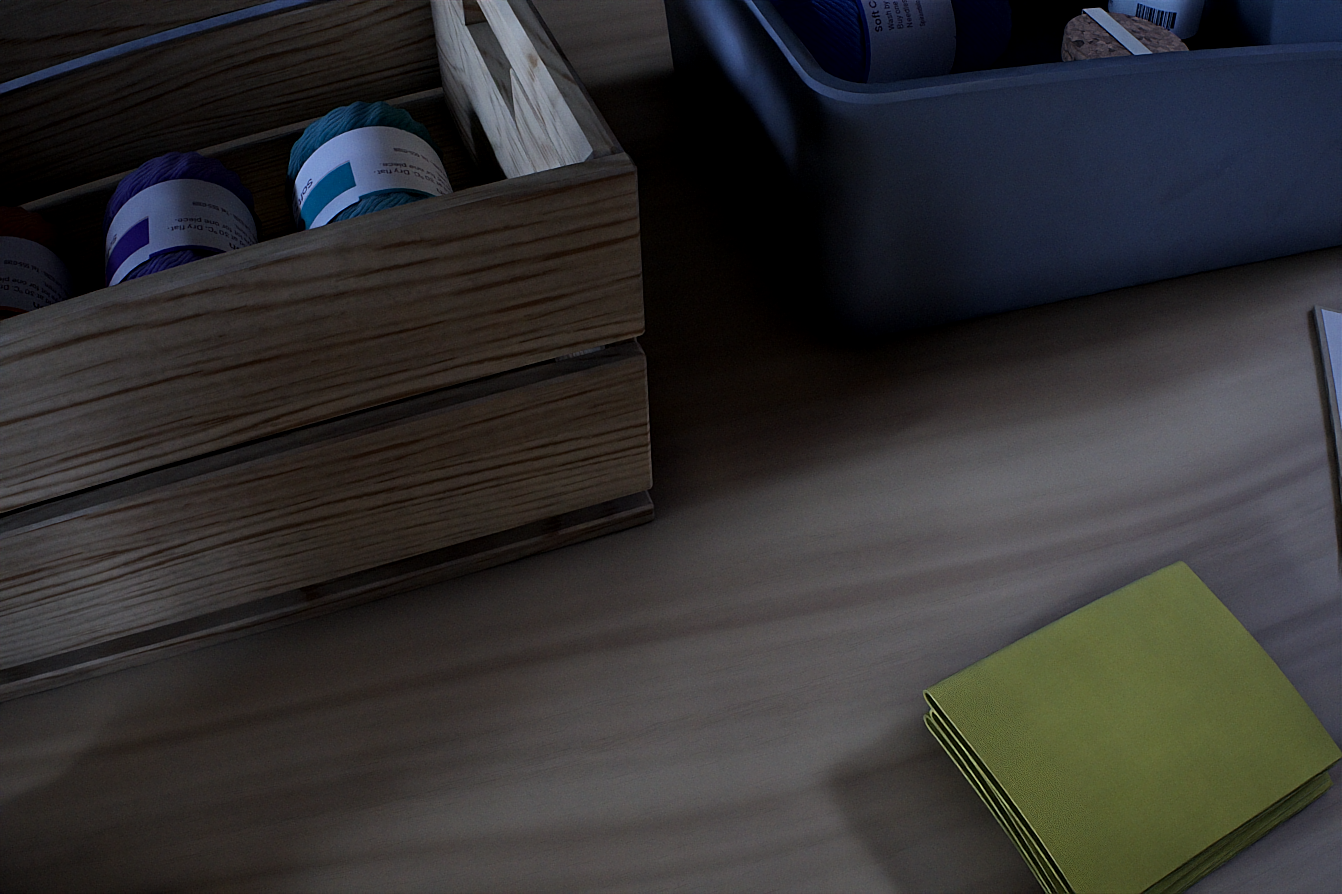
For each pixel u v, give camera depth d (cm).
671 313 52.3
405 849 36.2
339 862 35.9
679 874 35.7
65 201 58.2
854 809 37.0
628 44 67.8
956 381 49.4
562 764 38.3
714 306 52.6
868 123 41.6
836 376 49.7
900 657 40.7
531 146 41.7
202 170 48.3
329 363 34.7
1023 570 43.0
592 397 39.4
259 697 39.9
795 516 44.9
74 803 36.8
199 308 31.8
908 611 42.0
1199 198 49.3
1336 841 35.0
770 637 41.4
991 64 62.7
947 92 40.7
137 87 55.3
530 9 40.3
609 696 40.0
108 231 47.6
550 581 43.1
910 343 50.9
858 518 44.8
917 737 38.7
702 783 37.8
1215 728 36.1
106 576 37.1
